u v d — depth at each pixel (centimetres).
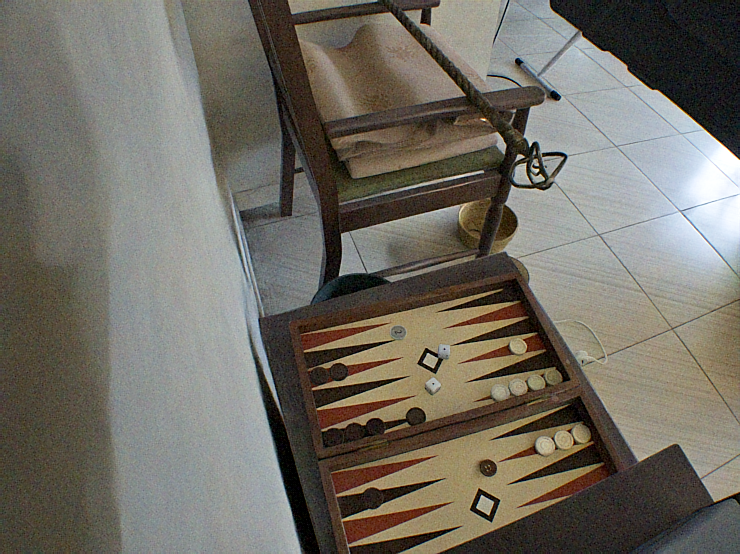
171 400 18.2
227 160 143.7
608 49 16.8
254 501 30.4
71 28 15.6
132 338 15.5
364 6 113.4
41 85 11.9
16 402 7.5
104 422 11.2
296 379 63.3
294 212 159.8
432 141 97.2
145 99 29.3
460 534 51.0
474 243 144.7
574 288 141.8
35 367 8.6
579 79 219.8
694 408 117.5
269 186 156.2
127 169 20.6
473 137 99.6
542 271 145.6
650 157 183.3
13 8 10.5
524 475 55.0
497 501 53.2
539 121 195.6
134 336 15.8
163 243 24.9
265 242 151.5
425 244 151.7
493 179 105.3
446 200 105.6
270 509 36.7
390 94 100.2
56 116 12.8
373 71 106.4
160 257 23.3
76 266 12.1
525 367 64.0
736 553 17.2
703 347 129.0
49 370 9.1
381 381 62.6
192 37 111.1
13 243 8.9
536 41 243.7
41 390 8.6
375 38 110.0
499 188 108.3
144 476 12.8
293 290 140.1
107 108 19.1
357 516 52.2
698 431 113.5
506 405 58.5
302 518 66.5
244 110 132.5
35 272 9.6
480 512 52.5
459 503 53.1
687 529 18.2
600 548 21.9
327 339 66.4
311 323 65.6
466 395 61.5
